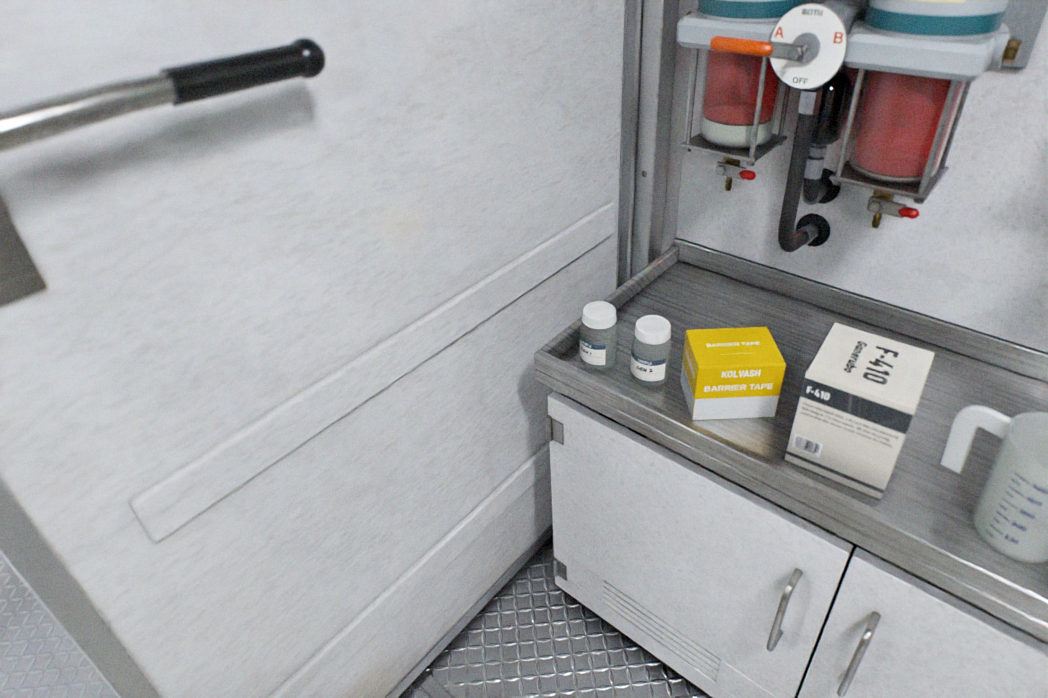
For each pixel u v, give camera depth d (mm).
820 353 723
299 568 814
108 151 496
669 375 917
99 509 585
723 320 1020
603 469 965
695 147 884
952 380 876
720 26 773
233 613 753
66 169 478
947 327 916
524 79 834
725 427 826
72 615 594
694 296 1081
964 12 624
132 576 634
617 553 1045
